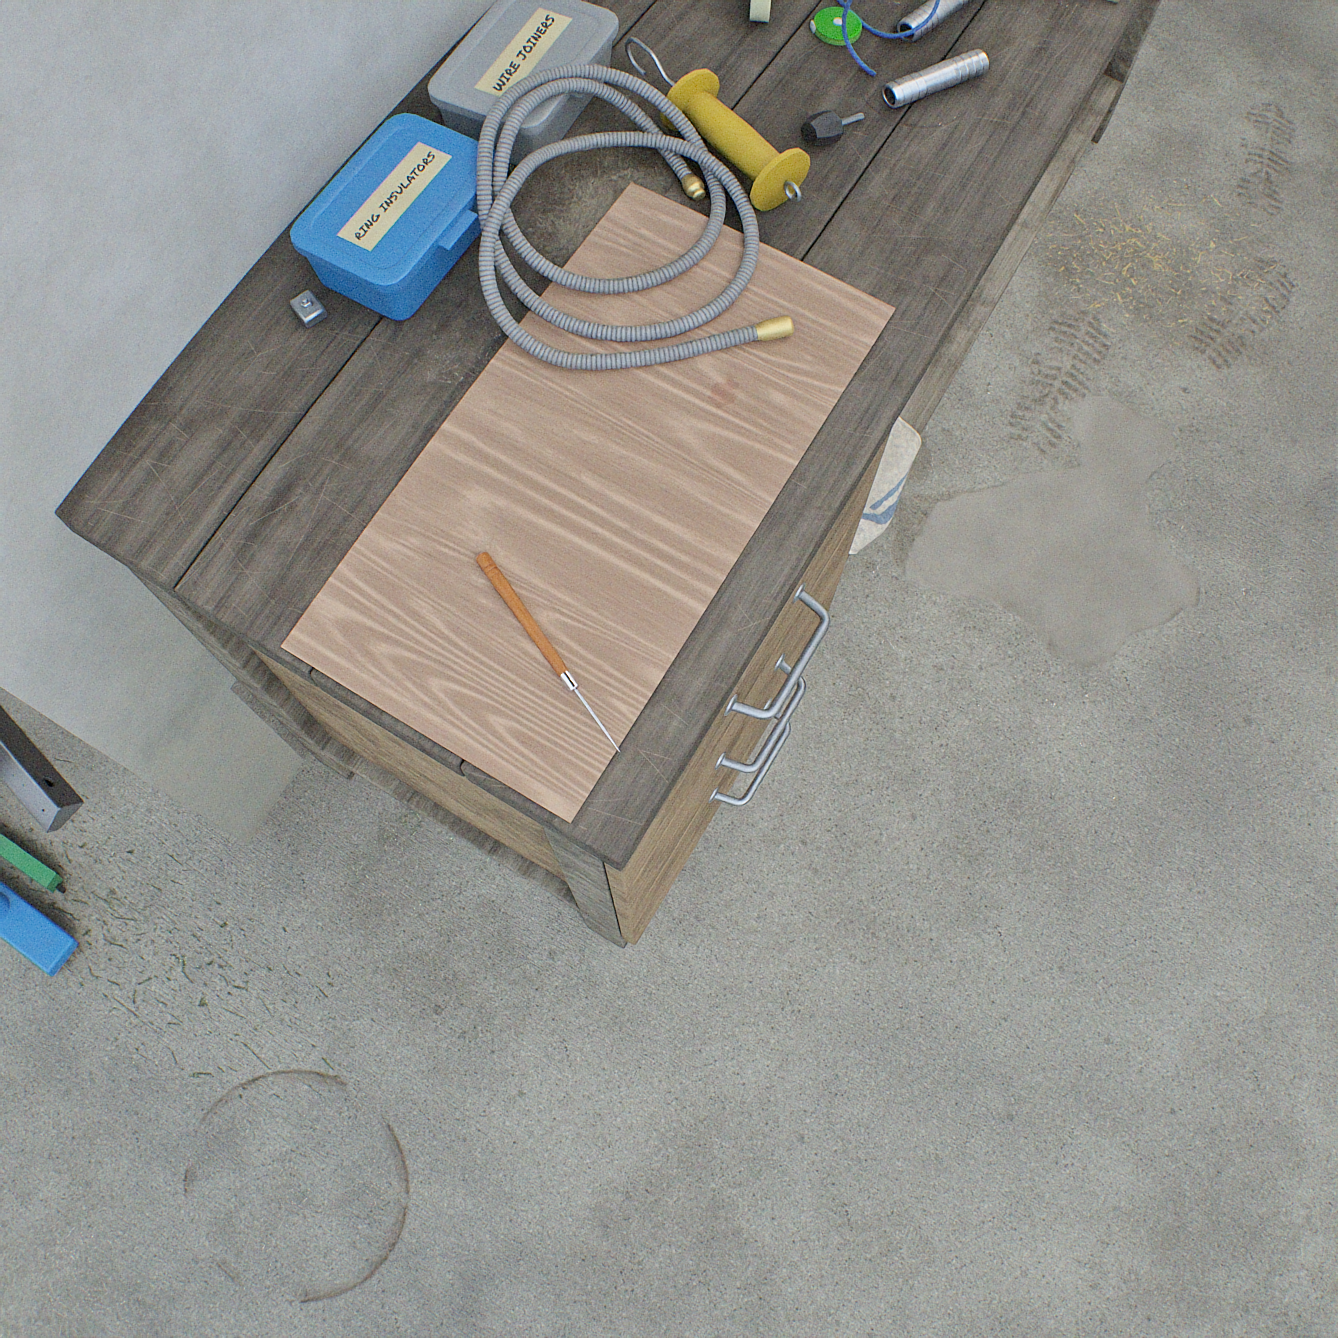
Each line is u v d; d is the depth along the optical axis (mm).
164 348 1054
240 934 1763
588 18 1107
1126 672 1892
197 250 1021
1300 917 1773
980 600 1927
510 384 1059
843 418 1053
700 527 1018
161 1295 1601
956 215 1123
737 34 1194
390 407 1055
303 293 1076
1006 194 1132
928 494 1982
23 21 714
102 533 1019
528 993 1742
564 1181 1662
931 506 1976
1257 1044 1715
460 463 1036
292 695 1494
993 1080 1705
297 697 1491
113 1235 1625
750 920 1776
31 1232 1621
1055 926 1772
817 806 1827
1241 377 2062
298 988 1740
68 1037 1711
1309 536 1968
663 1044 1721
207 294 1068
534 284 1095
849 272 1101
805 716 1869
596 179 1132
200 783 1564
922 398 1844
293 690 1451
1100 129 2183
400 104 1164
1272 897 1783
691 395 1056
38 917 1704
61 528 1050
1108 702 1877
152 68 848
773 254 1103
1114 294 2110
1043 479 1993
